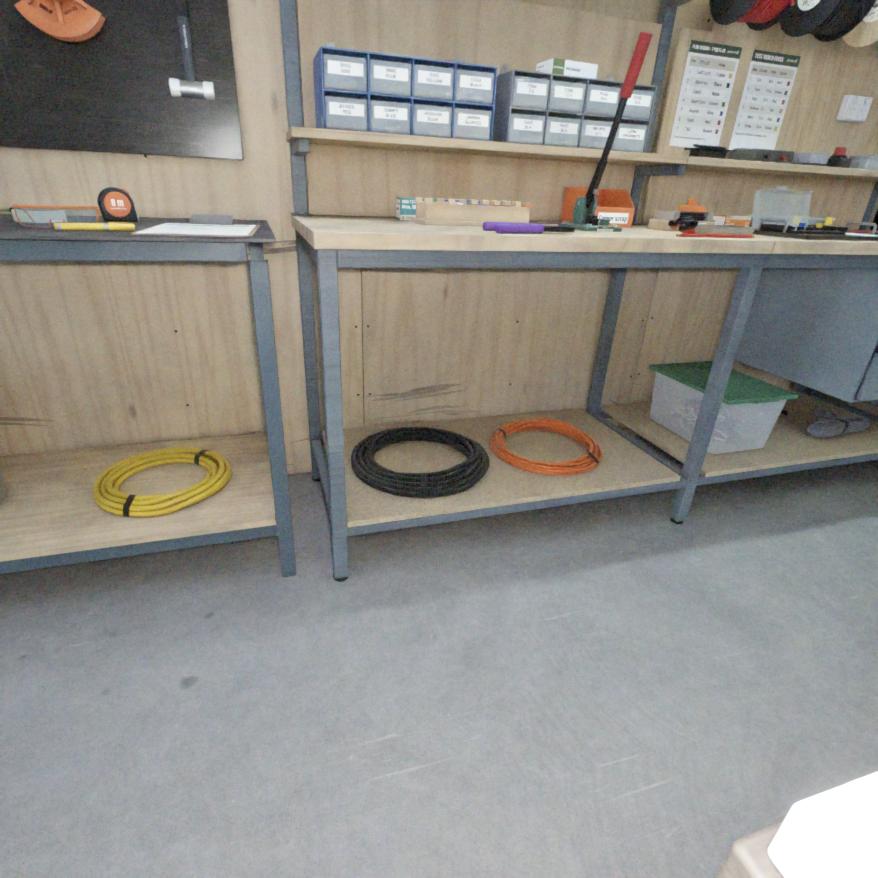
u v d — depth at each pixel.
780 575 1.579
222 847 0.876
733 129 1.863
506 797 0.966
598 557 1.623
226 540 1.384
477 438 1.916
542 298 1.998
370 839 0.895
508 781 0.993
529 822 0.930
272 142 1.526
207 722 1.077
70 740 1.031
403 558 1.580
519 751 1.047
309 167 1.525
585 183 1.789
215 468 1.569
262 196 1.577
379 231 1.102
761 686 1.212
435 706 1.131
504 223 1.251
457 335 1.960
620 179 1.820
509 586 1.487
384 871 0.854
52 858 0.852
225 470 1.557
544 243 1.193
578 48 1.601
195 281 1.622
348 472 1.649
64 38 1.274
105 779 0.967
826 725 1.128
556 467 1.686
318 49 1.412
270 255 1.653
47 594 1.386
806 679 1.235
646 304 2.149
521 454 1.812
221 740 1.043
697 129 1.822
